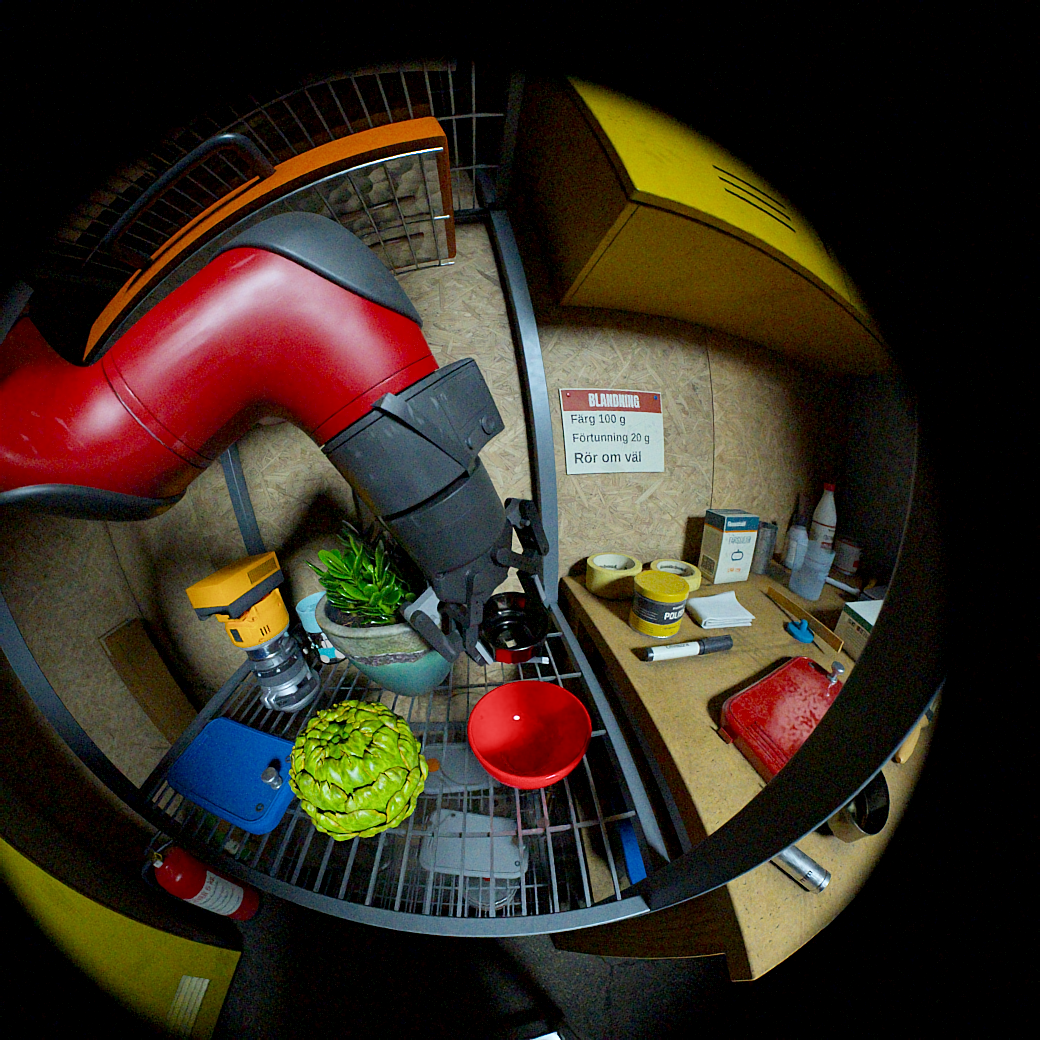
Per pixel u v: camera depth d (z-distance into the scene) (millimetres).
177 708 710
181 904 432
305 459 488
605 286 243
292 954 390
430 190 91
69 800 284
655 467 417
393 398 109
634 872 299
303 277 69
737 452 366
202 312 58
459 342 378
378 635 256
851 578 230
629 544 491
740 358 276
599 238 150
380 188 84
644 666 279
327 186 72
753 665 214
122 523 594
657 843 139
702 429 368
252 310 68
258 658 339
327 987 306
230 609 271
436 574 191
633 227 114
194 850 165
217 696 408
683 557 483
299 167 55
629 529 479
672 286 194
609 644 330
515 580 551
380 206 101
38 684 115
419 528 159
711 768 147
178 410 75
